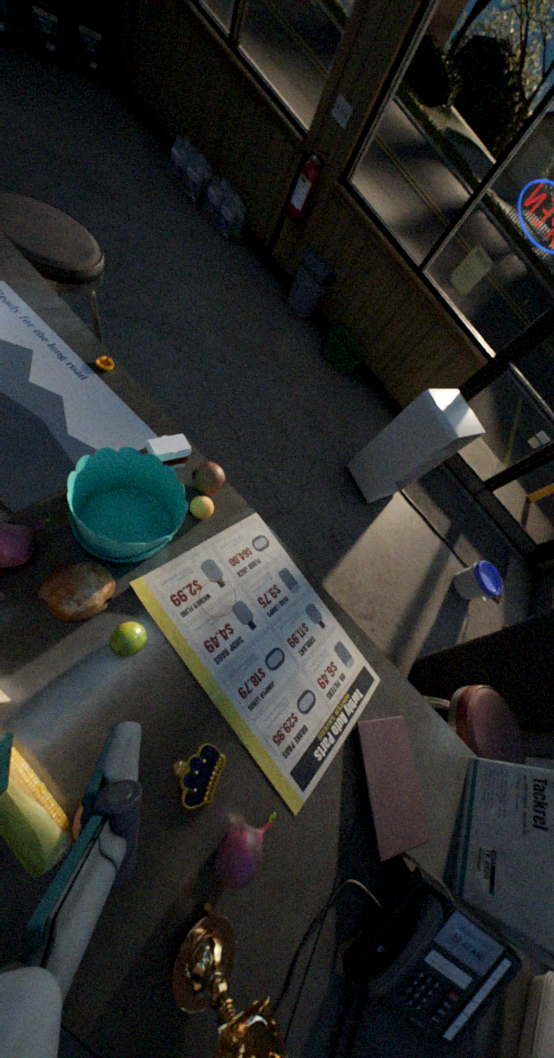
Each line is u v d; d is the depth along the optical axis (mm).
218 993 381
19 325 684
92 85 3082
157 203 2845
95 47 2986
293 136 2728
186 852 485
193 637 609
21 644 485
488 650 1754
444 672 1938
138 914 436
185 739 542
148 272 2426
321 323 3458
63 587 494
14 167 2169
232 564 707
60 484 599
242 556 728
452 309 2821
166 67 2977
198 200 3162
